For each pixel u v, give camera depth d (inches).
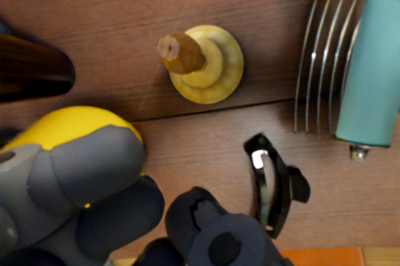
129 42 12.23
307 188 11.10
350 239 12.69
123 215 2.59
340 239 12.76
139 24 12.02
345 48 11.16
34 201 2.00
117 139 2.15
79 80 12.88
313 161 12.21
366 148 7.07
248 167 12.65
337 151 11.99
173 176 13.22
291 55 11.47
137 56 12.31
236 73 11.50
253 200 12.93
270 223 12.79
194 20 11.69
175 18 11.78
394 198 12.08
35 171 1.99
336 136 7.55
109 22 12.17
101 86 12.80
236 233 2.31
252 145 12.27
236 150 12.56
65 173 2.01
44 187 1.99
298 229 12.92
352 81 6.81
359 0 10.80
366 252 24.98
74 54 12.67
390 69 6.30
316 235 12.87
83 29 12.39
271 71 11.69
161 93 12.50
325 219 12.66
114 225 2.57
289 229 12.98
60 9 12.35
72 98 13.11
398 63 6.28
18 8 12.59
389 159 11.79
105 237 2.57
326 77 11.46
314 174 12.32
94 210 2.61
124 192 2.67
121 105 12.86
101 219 2.57
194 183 13.15
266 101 11.98
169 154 13.02
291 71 11.59
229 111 12.25
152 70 12.34
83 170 2.03
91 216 2.60
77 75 12.85
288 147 12.23
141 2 11.83
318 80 11.53
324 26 11.10
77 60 12.71
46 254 2.40
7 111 13.67
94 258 2.65
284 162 12.38
